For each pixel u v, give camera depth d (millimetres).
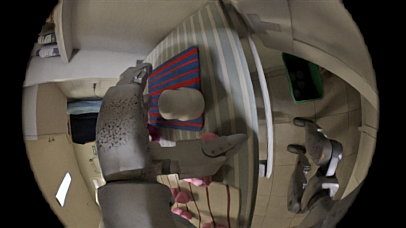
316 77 381
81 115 1014
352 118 295
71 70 190
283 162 799
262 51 526
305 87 658
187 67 215
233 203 161
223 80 170
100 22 162
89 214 903
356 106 251
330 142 176
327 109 520
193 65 204
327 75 487
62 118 400
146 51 408
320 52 93
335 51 60
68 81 339
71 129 846
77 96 601
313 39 82
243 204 148
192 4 214
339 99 417
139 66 130
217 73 176
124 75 102
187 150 83
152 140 256
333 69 98
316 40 79
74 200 662
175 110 150
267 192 868
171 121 257
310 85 532
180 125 237
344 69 65
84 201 1115
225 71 166
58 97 328
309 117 650
